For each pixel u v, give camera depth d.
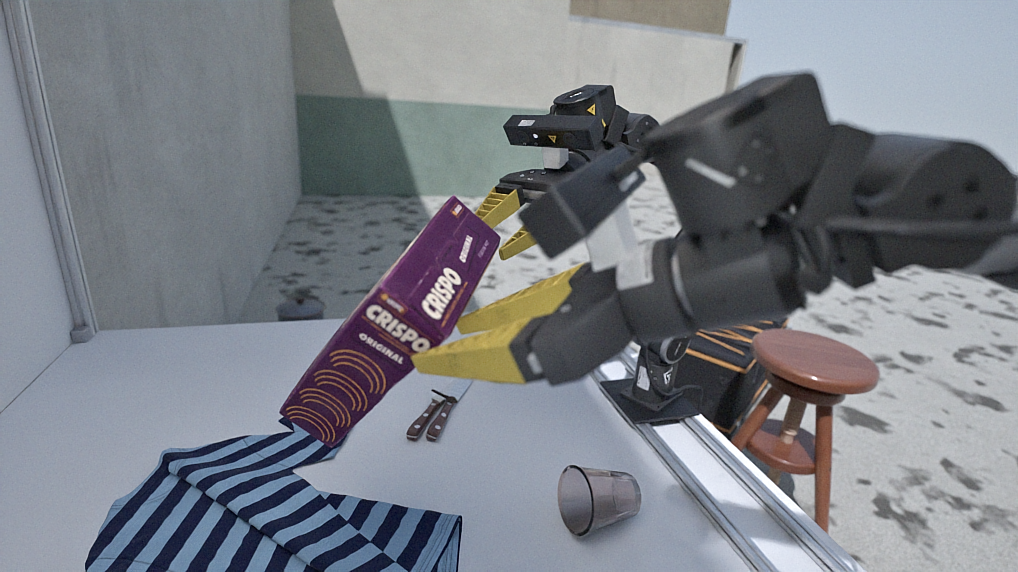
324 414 0.454
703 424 0.936
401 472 0.761
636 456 0.834
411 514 0.671
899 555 1.663
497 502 0.718
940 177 0.212
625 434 0.888
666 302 0.270
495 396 0.974
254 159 3.646
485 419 0.902
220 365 1.005
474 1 6.175
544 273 4.193
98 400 0.866
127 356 1.009
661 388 0.920
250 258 3.434
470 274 0.424
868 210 0.221
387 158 6.585
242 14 3.328
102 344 1.046
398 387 0.979
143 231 1.751
